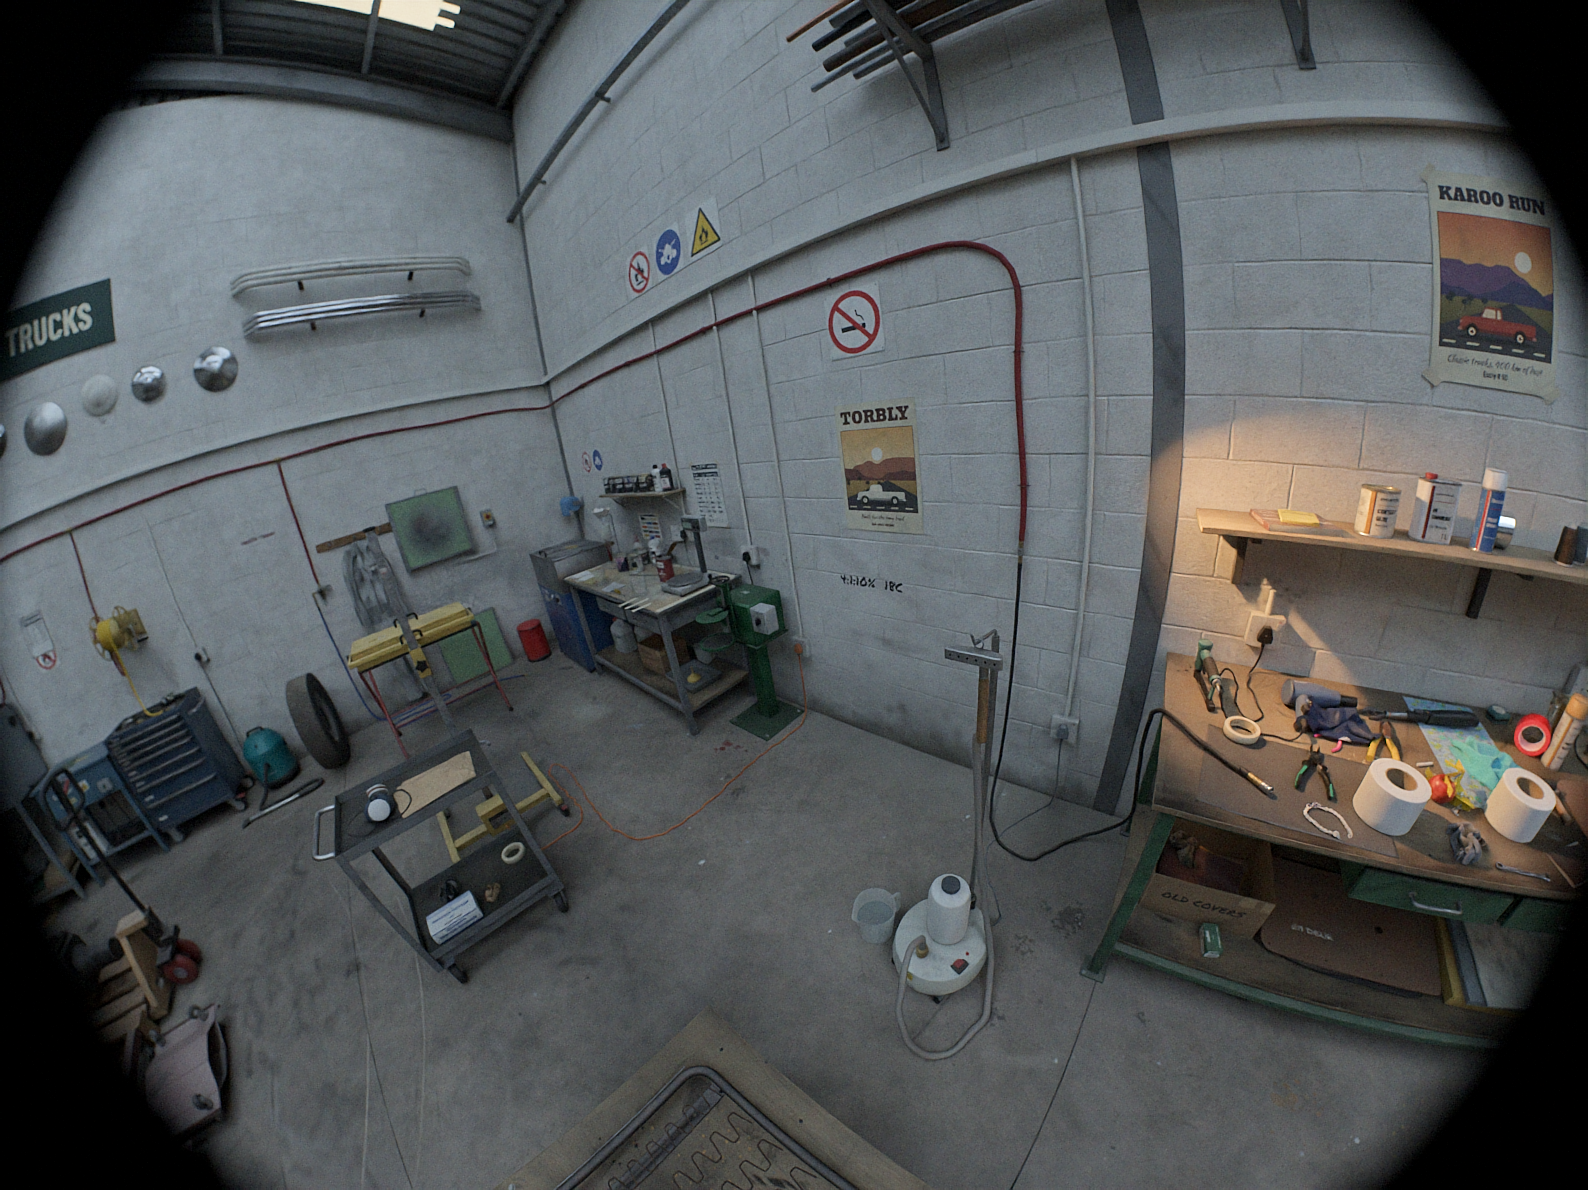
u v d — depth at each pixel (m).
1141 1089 0.800
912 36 1.055
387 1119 0.762
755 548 2.733
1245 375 1.023
